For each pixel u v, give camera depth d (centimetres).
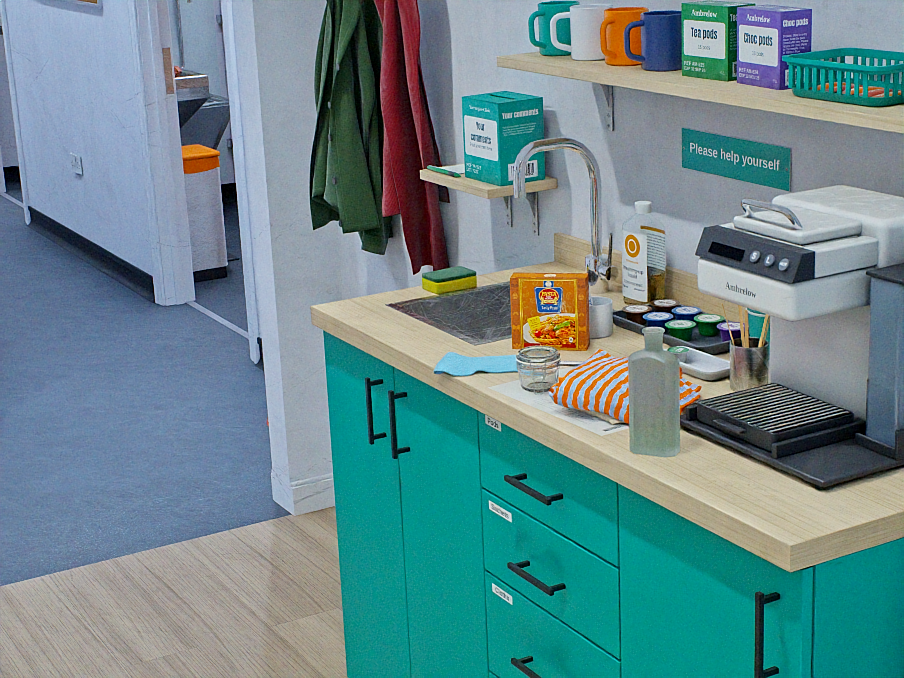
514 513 264.5
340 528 329.9
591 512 243.5
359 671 334.6
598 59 299.4
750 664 215.1
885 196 236.0
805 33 253.5
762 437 225.4
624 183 319.1
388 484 305.6
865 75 232.4
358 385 309.5
